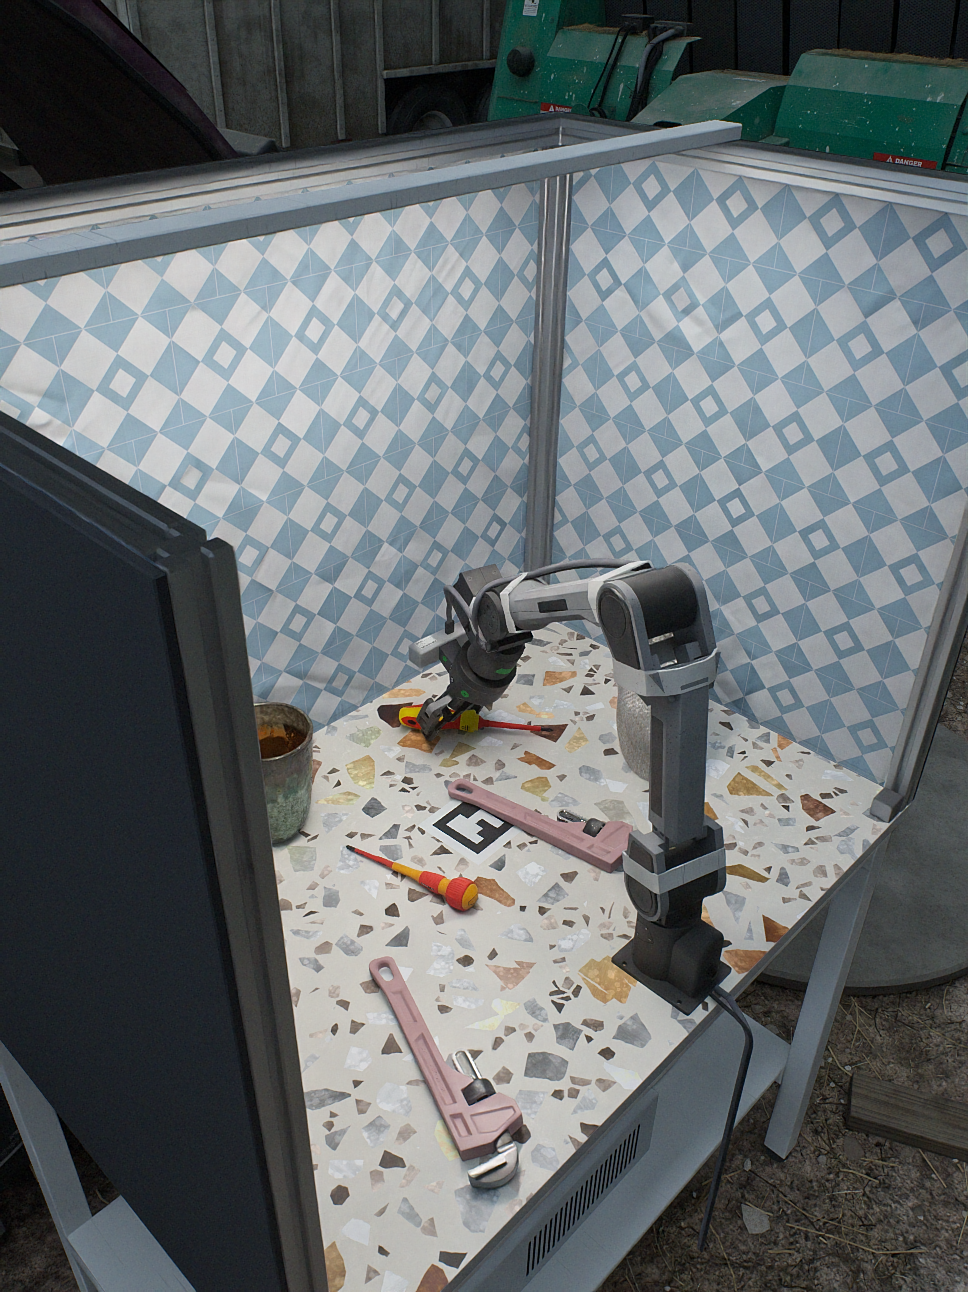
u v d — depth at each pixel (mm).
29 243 714
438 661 1607
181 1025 598
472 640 1316
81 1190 1427
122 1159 870
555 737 1471
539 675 1590
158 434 1109
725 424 1346
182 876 499
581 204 1365
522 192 1345
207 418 1144
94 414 1049
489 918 1204
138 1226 1455
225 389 1146
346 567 1386
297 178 1073
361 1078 1037
